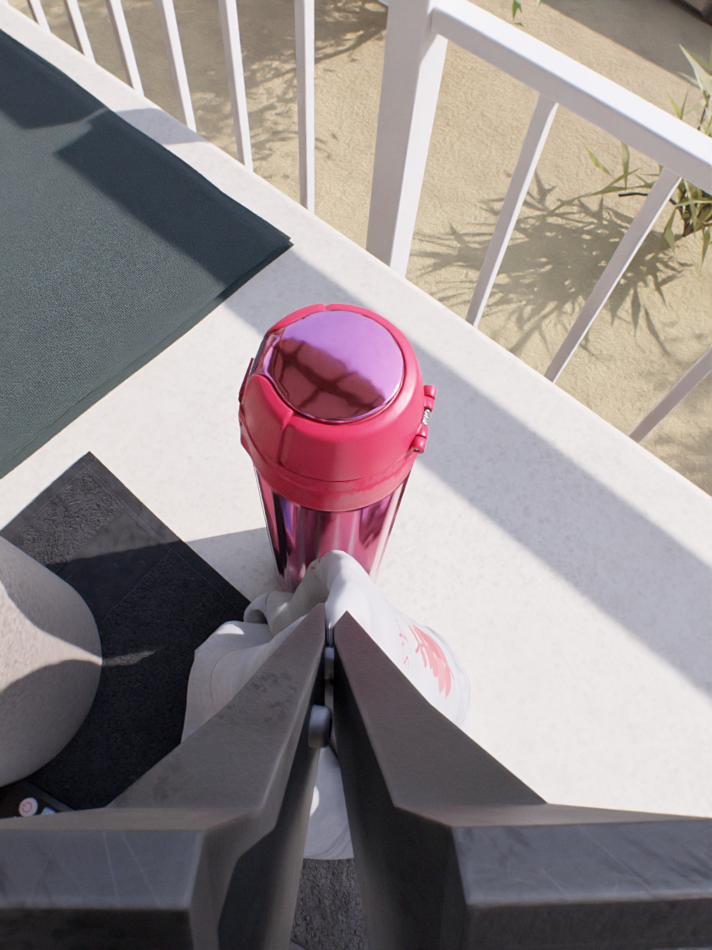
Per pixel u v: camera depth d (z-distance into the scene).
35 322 0.467
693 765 0.370
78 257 0.495
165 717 0.364
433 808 0.063
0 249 0.495
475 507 0.431
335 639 0.106
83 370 0.450
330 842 0.186
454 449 0.448
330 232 0.526
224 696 0.220
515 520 0.429
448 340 0.486
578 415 0.465
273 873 0.074
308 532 0.256
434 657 0.265
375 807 0.078
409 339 0.485
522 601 0.406
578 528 0.428
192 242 0.503
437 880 0.052
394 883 0.069
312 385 0.197
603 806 0.359
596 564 0.419
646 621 0.405
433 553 0.416
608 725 0.378
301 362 0.200
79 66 0.598
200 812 0.061
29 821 0.052
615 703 0.383
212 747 0.077
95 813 0.060
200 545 0.411
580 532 0.427
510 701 0.381
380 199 0.692
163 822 0.052
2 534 0.404
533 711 0.379
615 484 0.443
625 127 0.460
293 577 0.336
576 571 0.416
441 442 0.450
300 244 0.519
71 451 0.434
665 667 0.393
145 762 0.354
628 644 0.398
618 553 0.422
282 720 0.083
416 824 0.058
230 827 0.054
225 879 0.054
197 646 0.382
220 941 0.053
